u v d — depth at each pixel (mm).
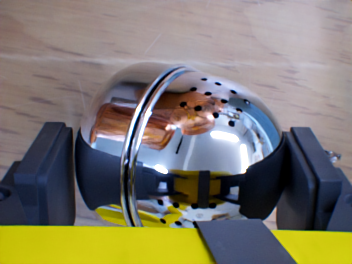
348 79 215
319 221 137
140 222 160
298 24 208
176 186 148
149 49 201
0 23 192
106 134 156
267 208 158
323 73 213
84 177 160
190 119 150
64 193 163
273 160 155
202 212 150
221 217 151
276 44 208
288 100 213
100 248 96
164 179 149
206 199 148
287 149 165
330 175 140
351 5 210
